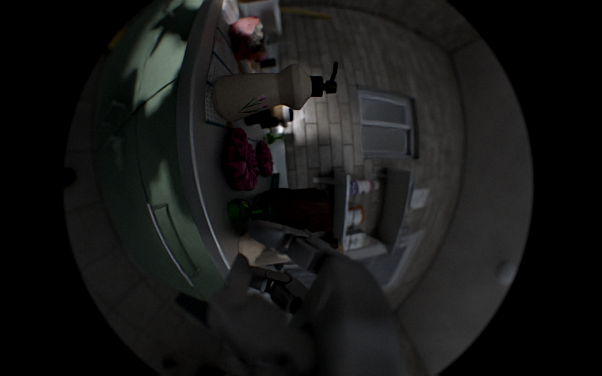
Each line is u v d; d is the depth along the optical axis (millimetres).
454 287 434
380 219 669
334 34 403
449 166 584
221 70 121
